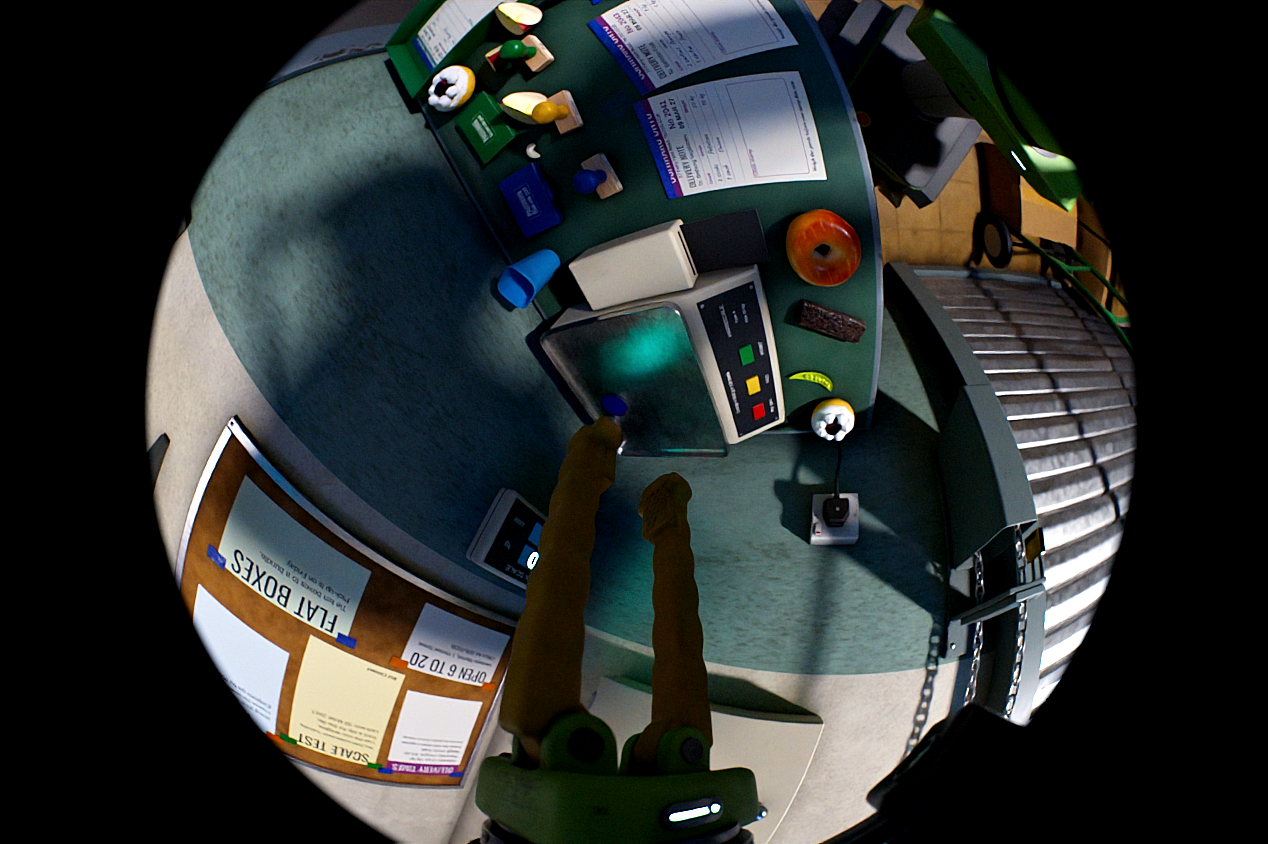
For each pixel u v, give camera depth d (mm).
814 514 466
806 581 420
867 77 282
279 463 184
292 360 206
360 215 259
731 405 500
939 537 335
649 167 330
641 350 451
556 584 76
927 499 392
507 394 537
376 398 323
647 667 413
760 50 159
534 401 594
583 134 308
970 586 238
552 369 640
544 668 52
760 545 504
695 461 699
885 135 389
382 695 202
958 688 135
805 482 549
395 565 304
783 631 377
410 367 372
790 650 349
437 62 188
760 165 283
